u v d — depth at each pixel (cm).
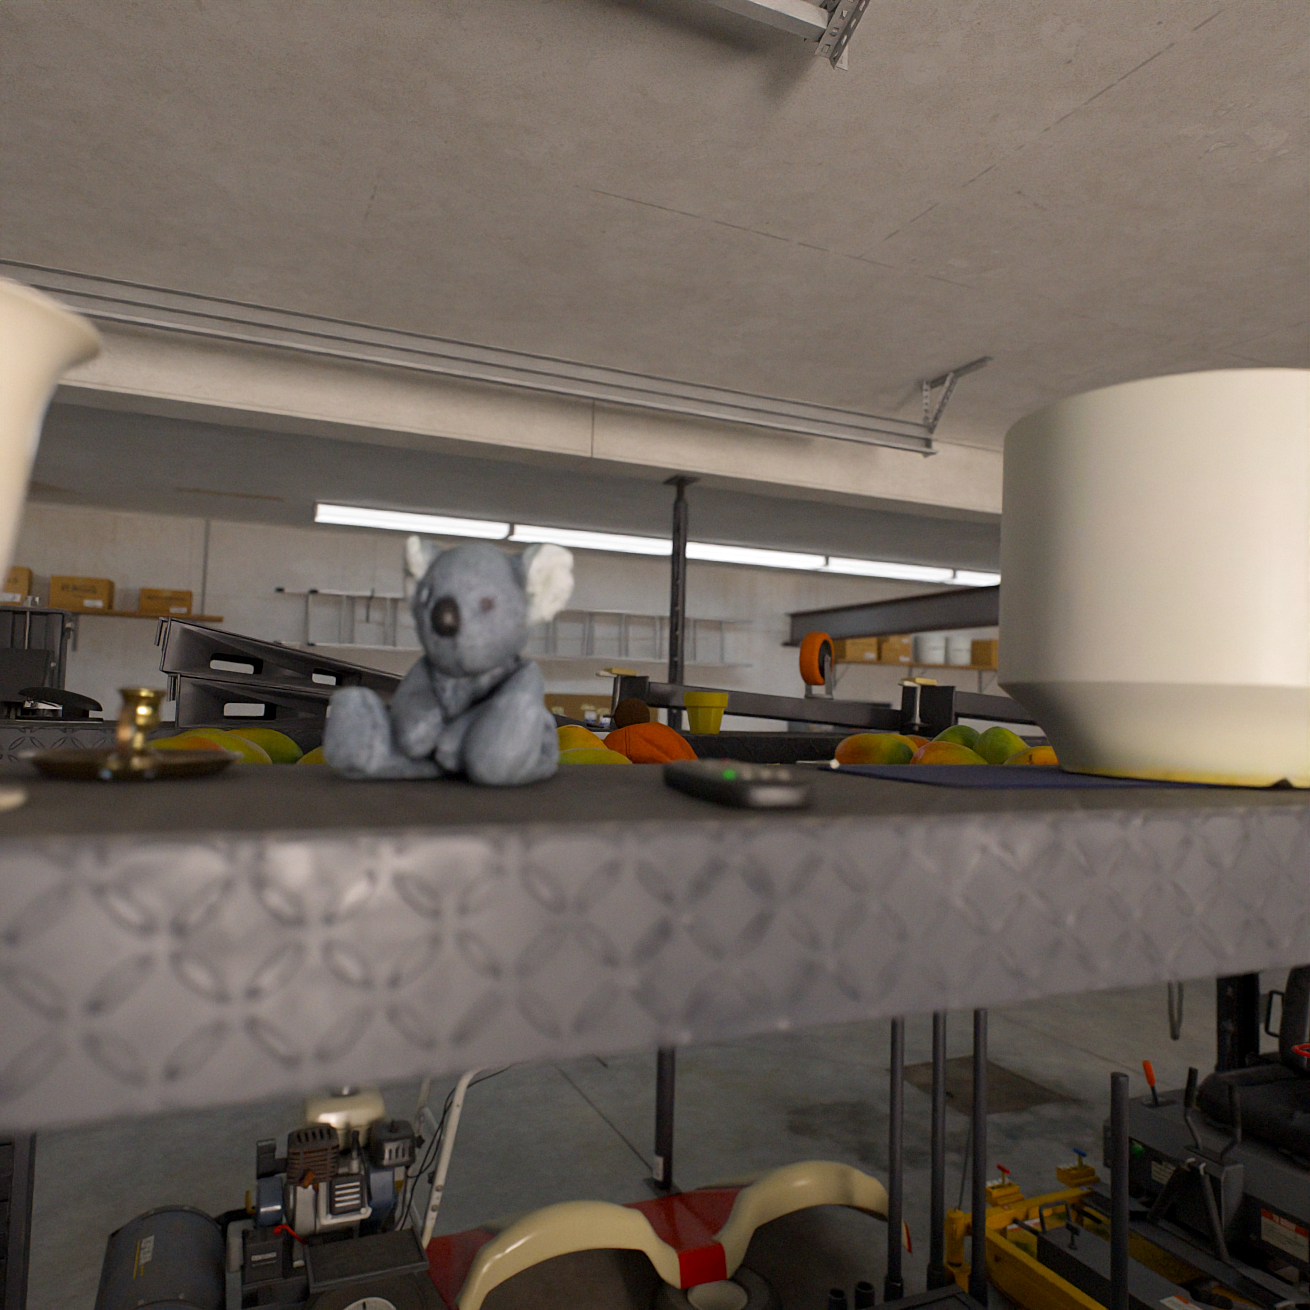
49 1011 39.1
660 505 586.6
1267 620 81.5
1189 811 66.6
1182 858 66.1
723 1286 289.0
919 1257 331.5
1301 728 84.7
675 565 386.4
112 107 202.4
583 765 96.8
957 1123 441.1
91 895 39.9
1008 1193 307.7
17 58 187.5
